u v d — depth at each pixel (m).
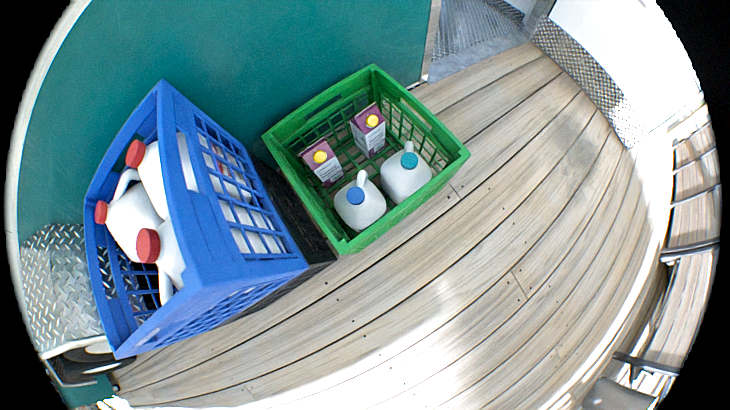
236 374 0.617
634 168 0.597
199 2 0.168
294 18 0.307
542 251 0.613
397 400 0.560
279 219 0.416
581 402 0.391
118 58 0.131
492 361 0.556
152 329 0.136
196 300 0.153
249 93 0.408
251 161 0.472
